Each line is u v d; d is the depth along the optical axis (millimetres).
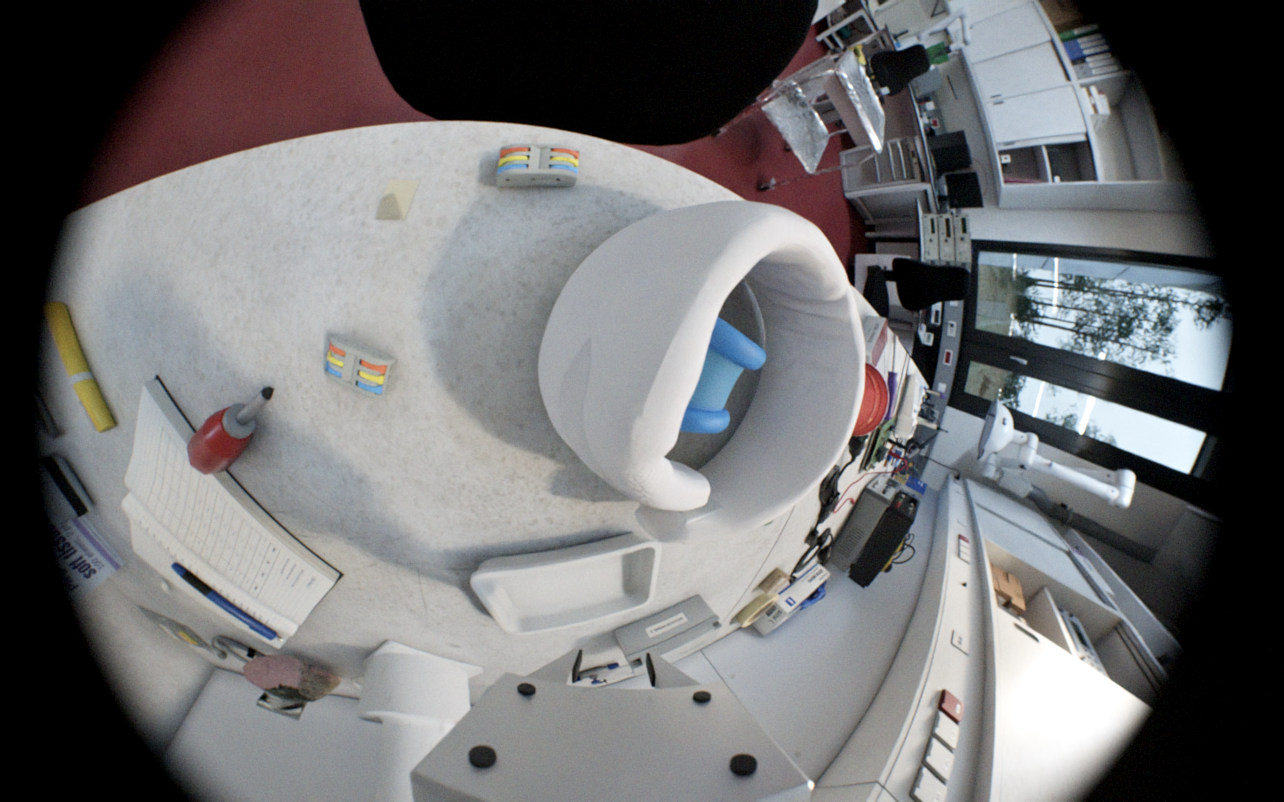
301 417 65
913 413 491
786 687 285
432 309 93
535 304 114
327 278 58
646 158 106
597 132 237
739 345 97
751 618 425
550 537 155
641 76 131
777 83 783
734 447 175
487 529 135
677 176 117
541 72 113
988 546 307
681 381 63
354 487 90
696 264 58
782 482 130
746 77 116
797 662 344
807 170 755
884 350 257
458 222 84
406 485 106
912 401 492
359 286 70
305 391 65
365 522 96
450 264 90
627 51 97
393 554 108
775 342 155
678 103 173
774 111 590
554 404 100
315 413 70
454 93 108
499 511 135
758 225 55
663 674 86
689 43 84
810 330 120
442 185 72
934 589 316
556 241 107
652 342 62
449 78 85
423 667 120
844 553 553
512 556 143
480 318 105
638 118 206
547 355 103
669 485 94
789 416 147
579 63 108
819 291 94
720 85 135
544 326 119
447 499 120
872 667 251
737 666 368
